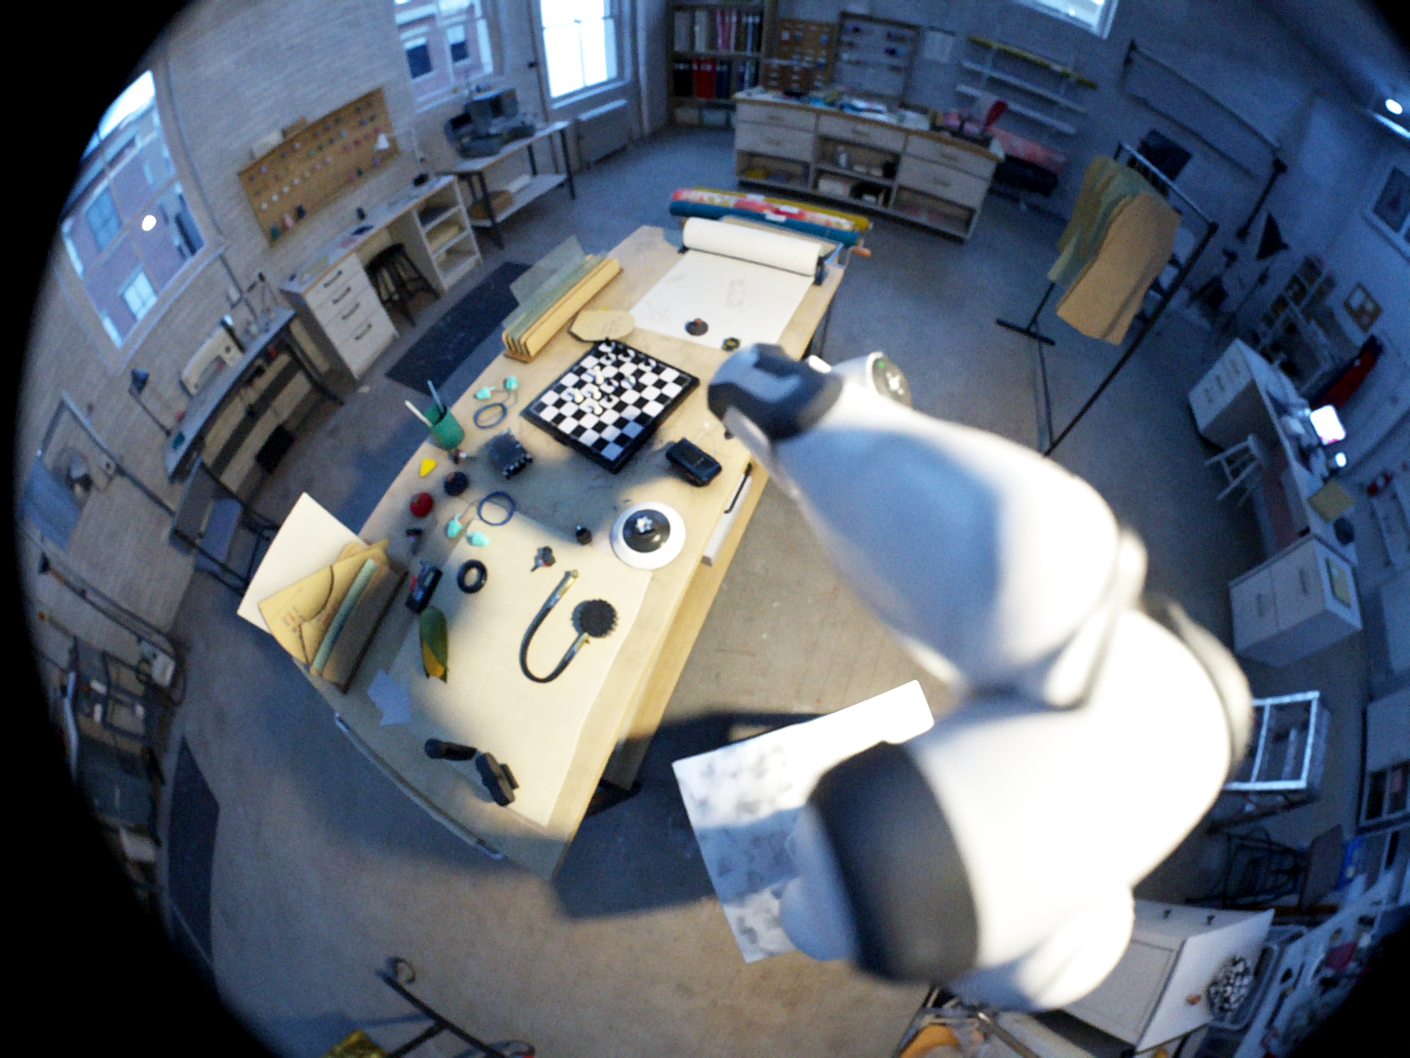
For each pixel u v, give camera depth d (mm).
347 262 1750
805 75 3043
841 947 95
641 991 873
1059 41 2790
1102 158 1590
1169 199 3597
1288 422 1611
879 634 1699
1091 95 3139
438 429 872
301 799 927
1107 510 2114
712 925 1066
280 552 541
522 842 540
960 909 83
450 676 675
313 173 1420
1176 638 137
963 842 95
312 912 611
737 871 563
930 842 97
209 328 1141
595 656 740
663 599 811
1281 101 1637
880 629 1710
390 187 2112
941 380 2495
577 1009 773
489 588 779
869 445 233
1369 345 1851
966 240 3592
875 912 87
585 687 708
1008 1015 765
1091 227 1774
